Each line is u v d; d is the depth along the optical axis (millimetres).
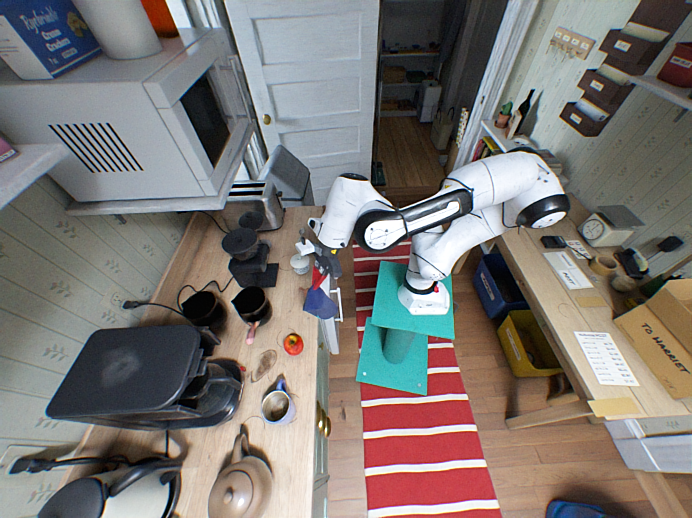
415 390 1595
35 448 572
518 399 1574
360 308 1964
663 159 1173
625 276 1151
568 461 1386
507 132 1977
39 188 607
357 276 2150
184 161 584
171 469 594
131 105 489
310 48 1698
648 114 1222
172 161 582
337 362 1721
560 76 1694
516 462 1386
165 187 634
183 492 658
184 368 543
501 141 1958
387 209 551
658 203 1200
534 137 1948
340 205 593
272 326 937
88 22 508
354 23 1648
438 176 3040
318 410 913
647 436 1292
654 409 882
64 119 502
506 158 548
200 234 1200
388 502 1289
